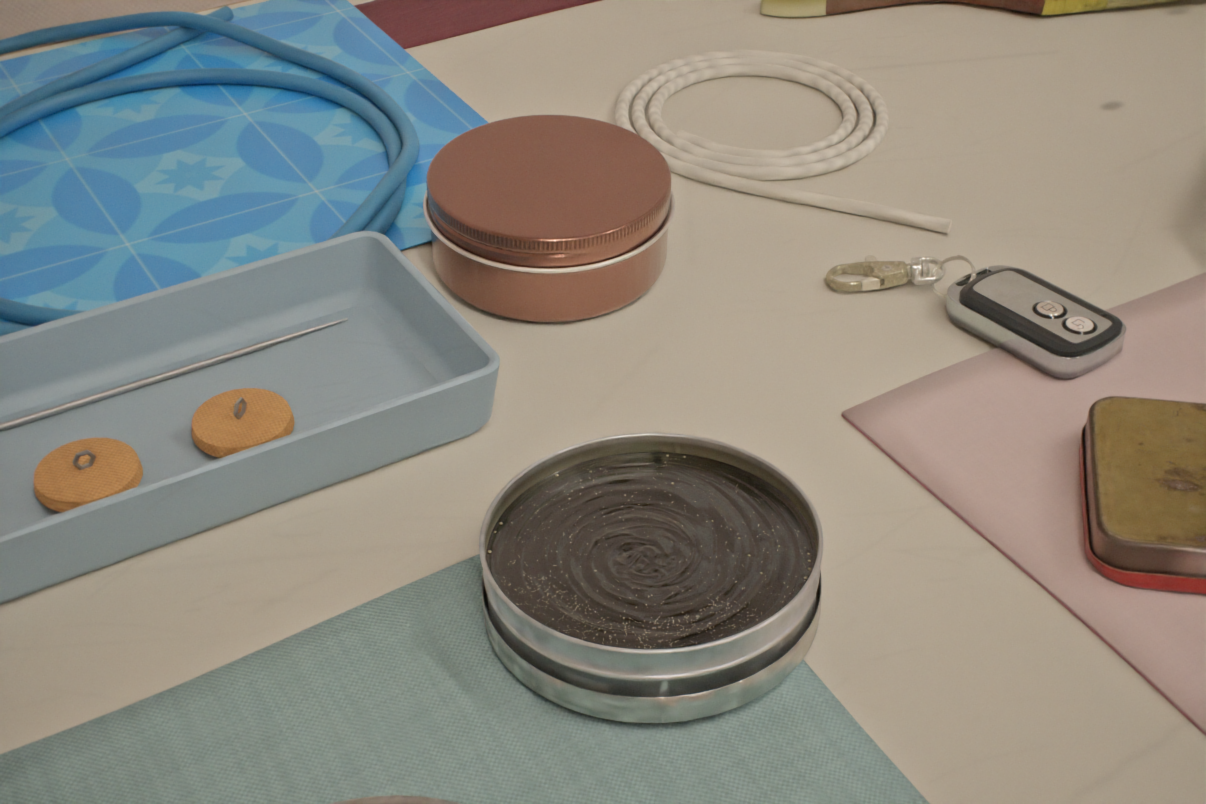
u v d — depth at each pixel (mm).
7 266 563
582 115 655
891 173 620
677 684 393
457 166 549
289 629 430
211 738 398
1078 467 480
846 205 594
